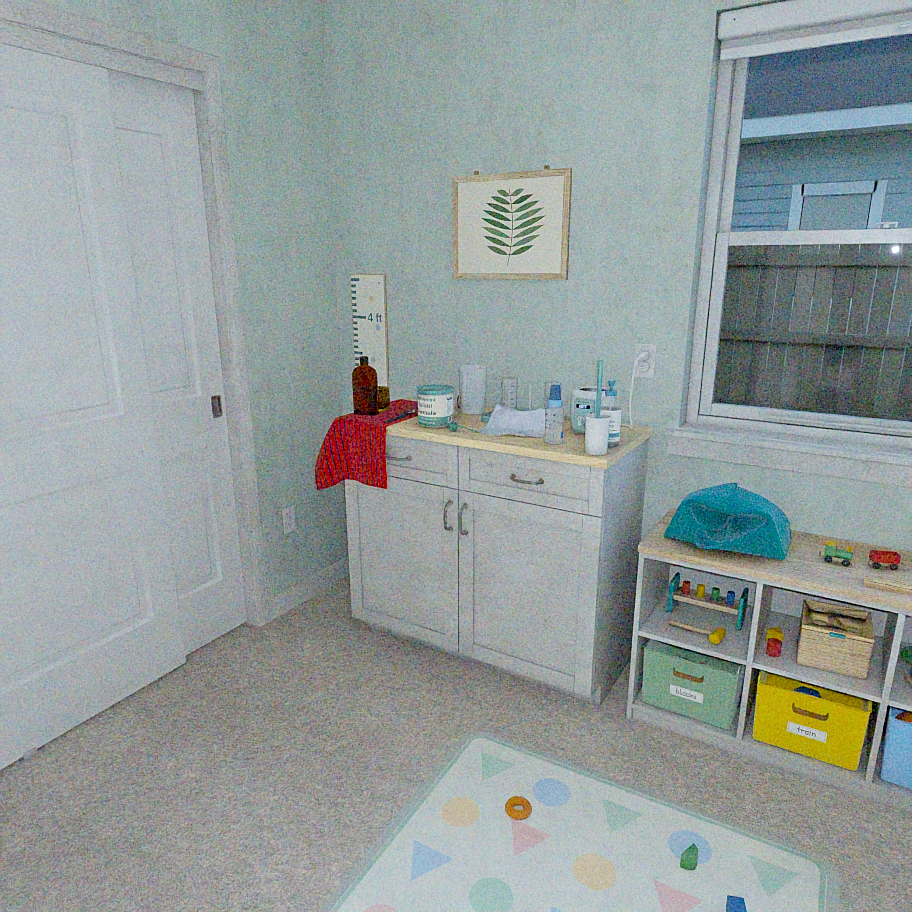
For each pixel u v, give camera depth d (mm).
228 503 2648
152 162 2181
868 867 1684
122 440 2186
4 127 1777
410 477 2360
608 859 1701
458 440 2195
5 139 1783
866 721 1853
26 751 2066
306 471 2923
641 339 2279
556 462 2046
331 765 2034
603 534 2050
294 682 2434
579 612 2131
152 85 2141
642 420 2345
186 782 1972
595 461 1960
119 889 1638
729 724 2070
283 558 2880
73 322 2002
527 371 2531
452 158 2481
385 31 2499
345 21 2577
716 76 2042
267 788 1947
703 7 1953
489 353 2598
